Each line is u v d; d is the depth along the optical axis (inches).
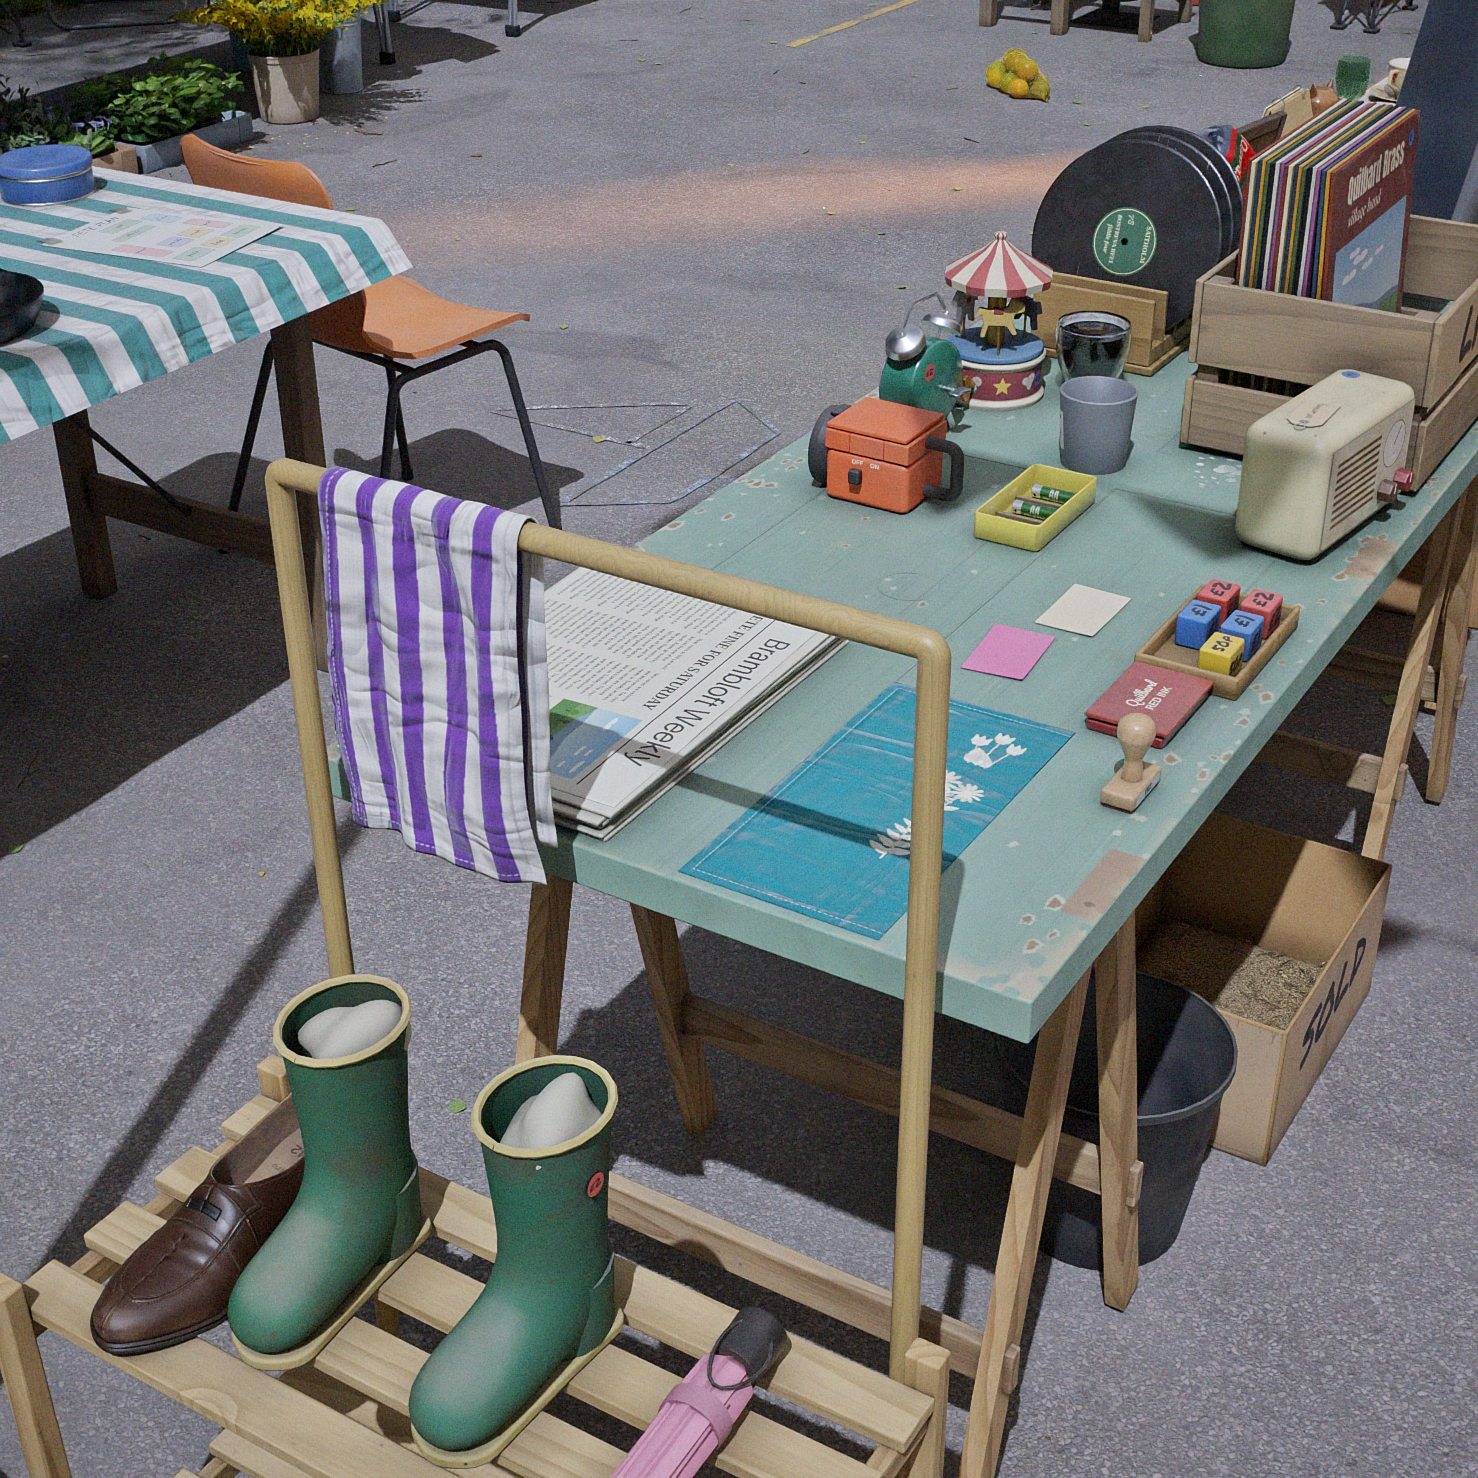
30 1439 67.66
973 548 85.62
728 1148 99.14
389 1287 66.16
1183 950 108.68
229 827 123.62
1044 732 72.78
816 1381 62.67
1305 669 77.15
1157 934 111.12
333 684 65.48
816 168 244.11
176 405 181.84
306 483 62.31
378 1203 64.74
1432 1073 103.21
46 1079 103.90
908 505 88.24
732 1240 80.80
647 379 185.84
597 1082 61.14
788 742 72.44
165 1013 108.40
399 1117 64.33
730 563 84.64
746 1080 103.40
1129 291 102.37
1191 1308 89.99
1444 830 121.99
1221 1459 82.97
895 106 268.92
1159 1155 87.70
